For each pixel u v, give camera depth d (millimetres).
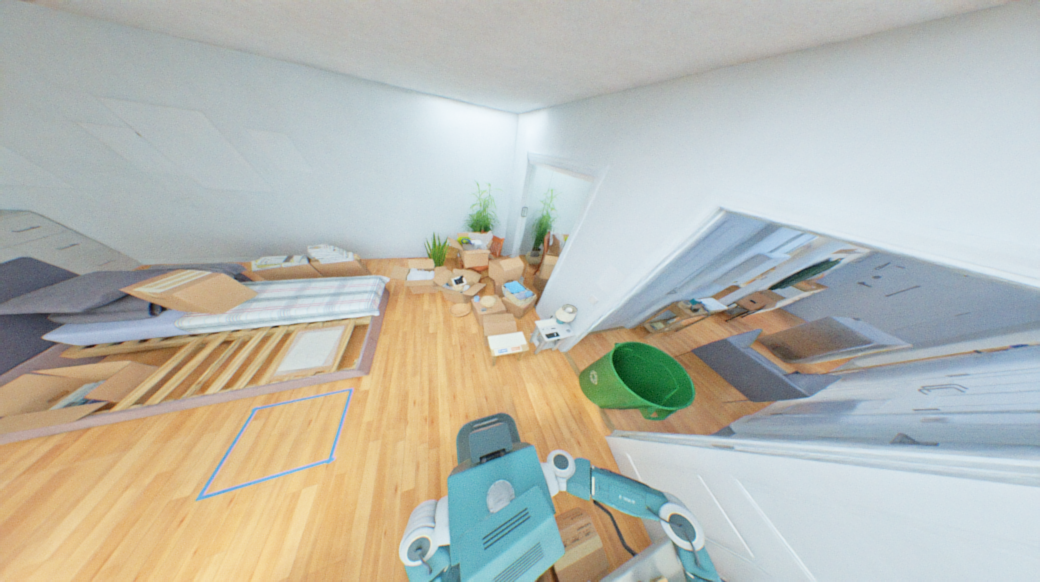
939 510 422
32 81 1352
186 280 1461
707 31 507
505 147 2416
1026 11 323
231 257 2673
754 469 710
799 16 421
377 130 1997
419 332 2184
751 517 723
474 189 2748
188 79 1495
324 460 1272
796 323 3376
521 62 868
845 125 480
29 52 1272
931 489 429
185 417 1352
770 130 587
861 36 445
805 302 3471
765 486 689
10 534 933
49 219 1927
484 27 650
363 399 1583
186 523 1019
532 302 2473
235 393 1344
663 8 458
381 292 2226
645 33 552
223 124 1715
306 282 2037
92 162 1705
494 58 872
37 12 1185
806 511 600
